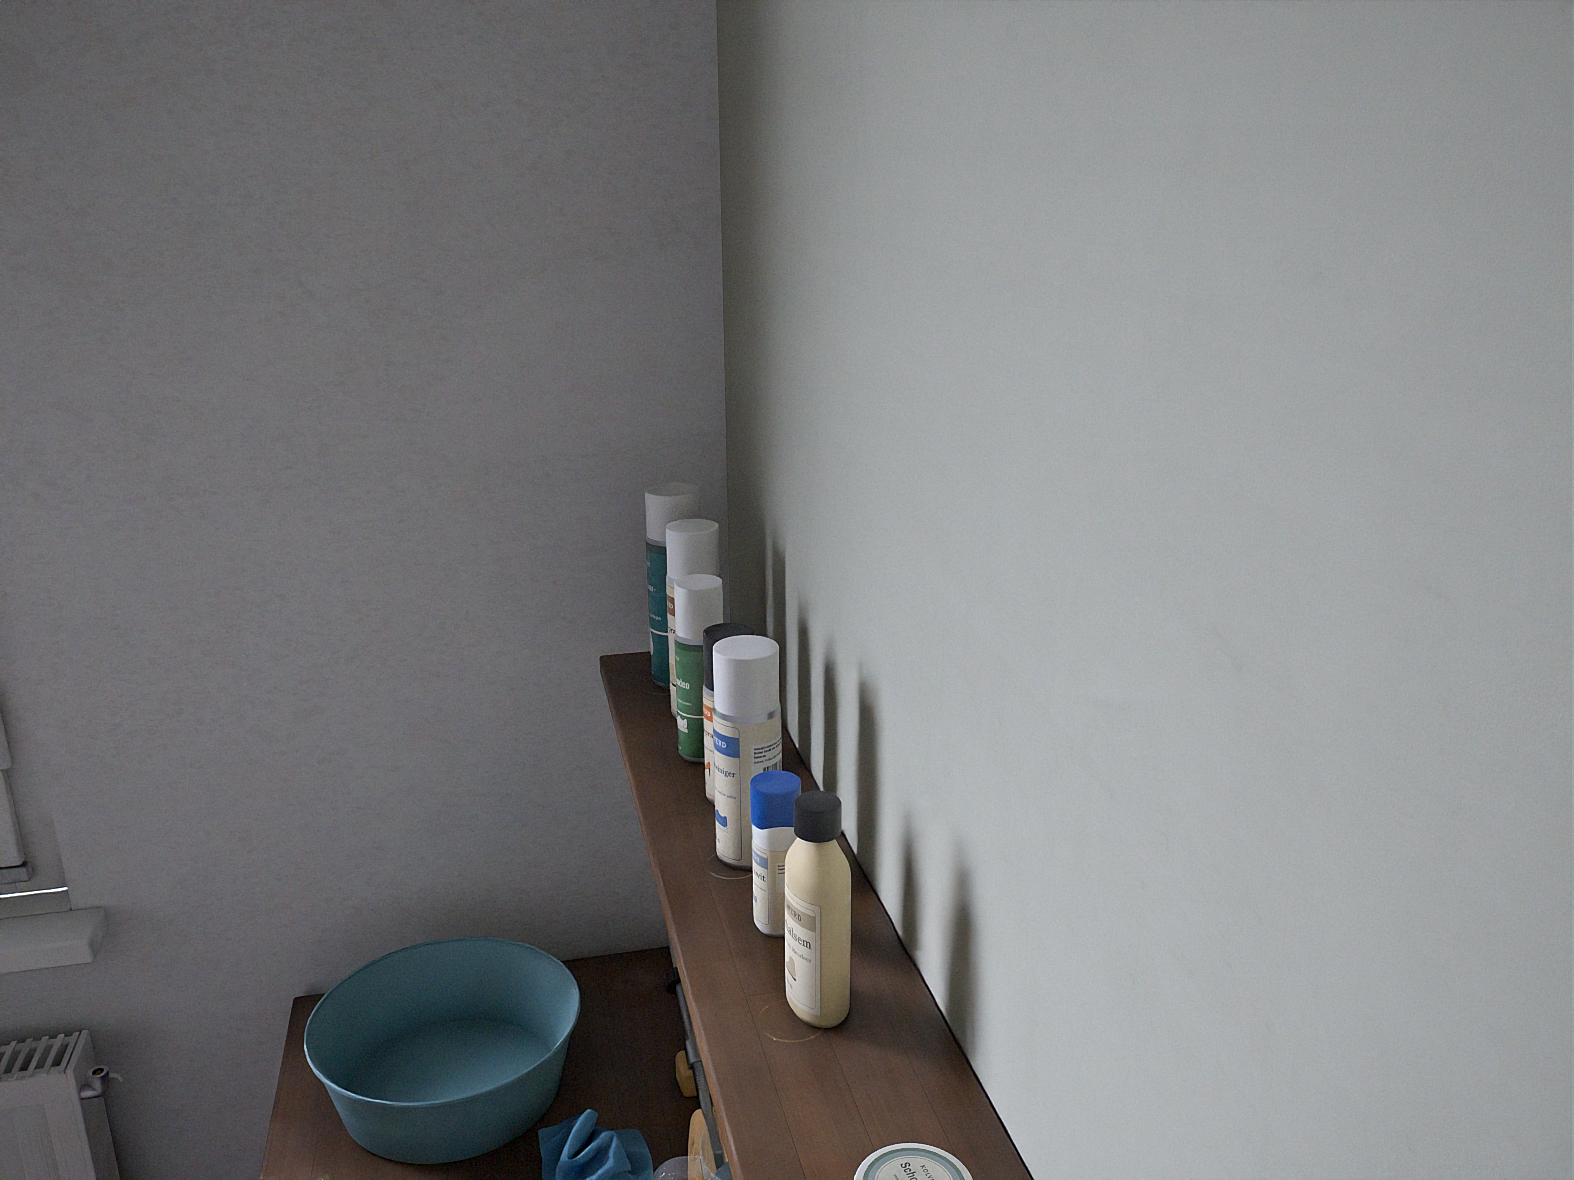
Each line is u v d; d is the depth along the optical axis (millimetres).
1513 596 359
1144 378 548
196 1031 1583
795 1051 845
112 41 1251
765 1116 790
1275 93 445
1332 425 429
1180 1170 572
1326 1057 460
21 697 1462
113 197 1291
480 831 1584
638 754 1246
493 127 1347
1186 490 522
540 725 1559
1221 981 526
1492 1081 381
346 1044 1431
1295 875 470
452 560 1475
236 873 1532
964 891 821
